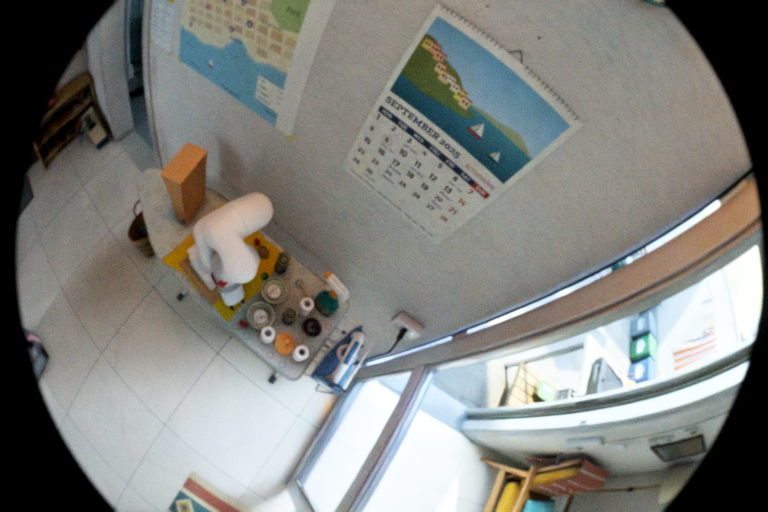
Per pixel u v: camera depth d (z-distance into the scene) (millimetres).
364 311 1212
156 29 614
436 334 1061
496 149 497
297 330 993
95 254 1327
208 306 887
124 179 1607
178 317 1503
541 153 457
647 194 384
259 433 1437
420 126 541
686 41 167
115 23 816
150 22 597
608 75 304
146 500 856
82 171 1410
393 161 631
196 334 1519
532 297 747
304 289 1053
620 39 250
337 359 946
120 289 1362
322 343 1012
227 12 500
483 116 466
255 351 902
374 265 948
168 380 1320
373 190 720
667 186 348
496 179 540
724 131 205
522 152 475
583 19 264
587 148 407
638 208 412
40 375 745
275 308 991
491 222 622
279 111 682
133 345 1285
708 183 282
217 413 1380
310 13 450
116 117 1479
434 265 809
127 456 947
